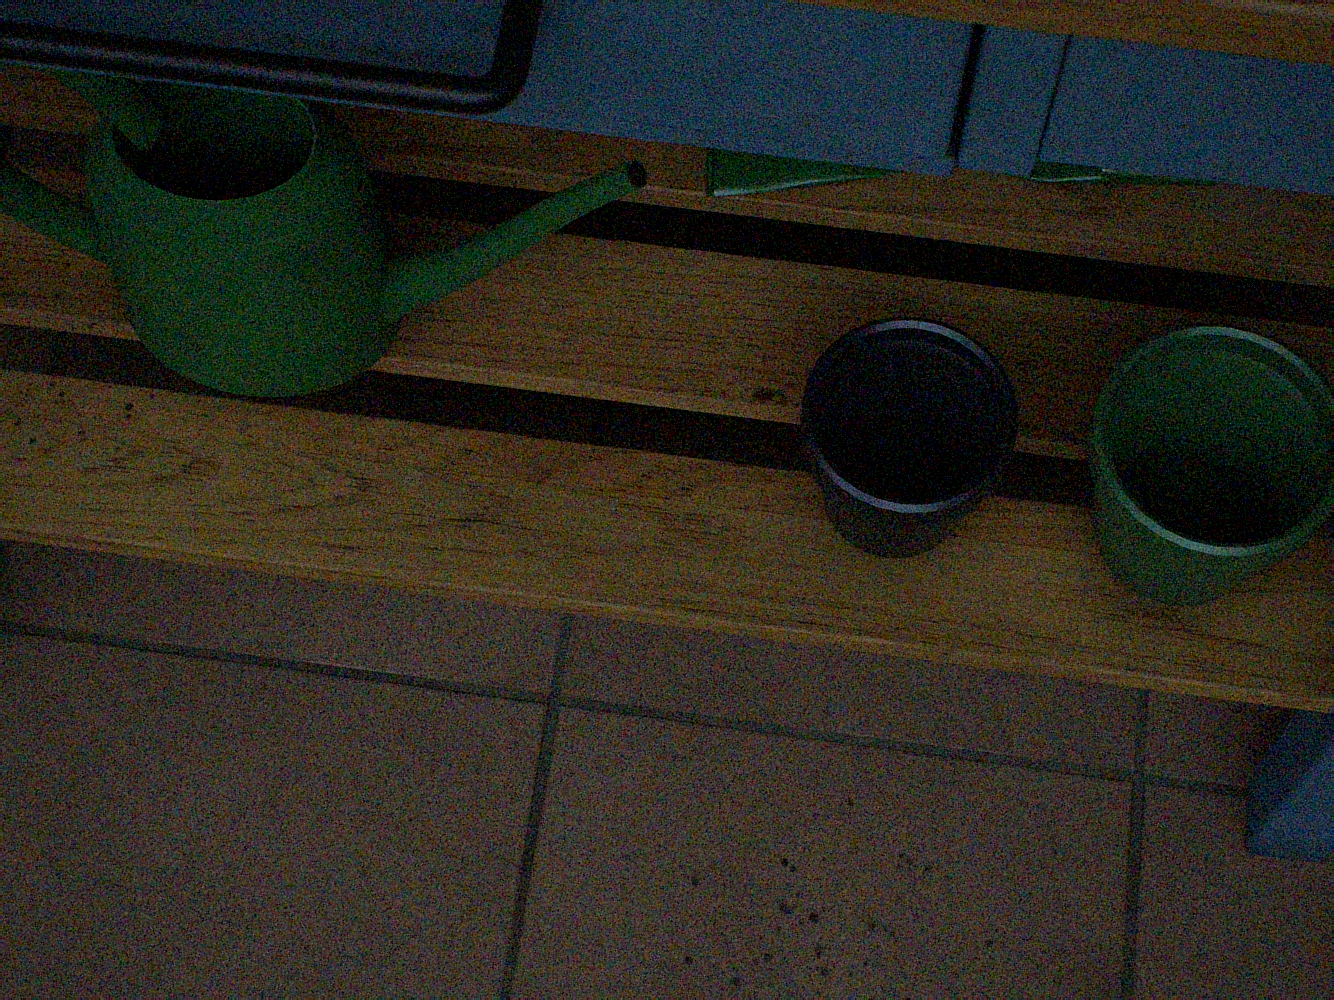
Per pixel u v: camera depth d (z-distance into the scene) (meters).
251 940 1.308
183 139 1.168
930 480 1.175
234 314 1.125
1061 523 1.174
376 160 1.264
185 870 1.324
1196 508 1.169
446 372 1.215
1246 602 1.158
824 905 1.318
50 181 1.251
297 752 1.352
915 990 1.299
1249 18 0.626
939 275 1.481
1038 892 1.322
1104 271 1.482
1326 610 1.156
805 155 0.768
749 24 0.701
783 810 1.340
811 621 1.153
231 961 1.304
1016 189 1.252
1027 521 1.175
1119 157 0.744
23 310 1.220
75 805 1.339
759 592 1.159
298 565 1.164
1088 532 1.172
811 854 1.330
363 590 1.393
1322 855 1.313
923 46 0.699
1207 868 1.328
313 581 1.395
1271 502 1.142
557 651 1.379
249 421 1.195
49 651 1.376
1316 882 1.325
